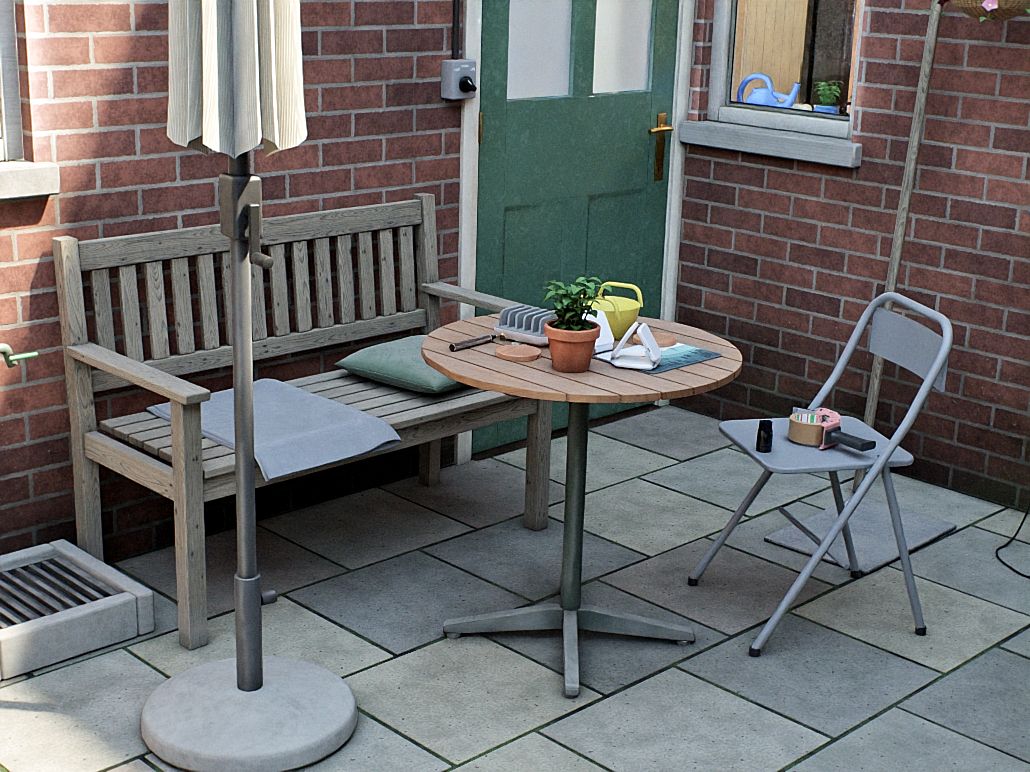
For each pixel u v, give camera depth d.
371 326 4.295
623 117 4.973
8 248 3.564
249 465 3.001
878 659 3.564
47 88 3.541
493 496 4.518
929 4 4.455
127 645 3.518
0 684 3.315
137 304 3.766
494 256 4.700
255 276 4.001
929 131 4.530
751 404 5.203
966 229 4.502
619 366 3.253
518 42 4.587
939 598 3.910
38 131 3.550
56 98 3.563
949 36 4.428
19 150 3.581
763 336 5.113
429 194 4.377
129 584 3.585
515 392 3.100
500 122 4.588
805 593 3.913
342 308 4.220
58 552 3.781
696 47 5.094
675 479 4.710
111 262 3.692
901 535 3.599
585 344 3.184
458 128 4.474
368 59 4.182
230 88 2.741
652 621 3.599
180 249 3.823
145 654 3.472
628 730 3.208
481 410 4.007
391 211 4.286
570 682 3.331
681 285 5.331
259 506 4.270
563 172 4.832
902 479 4.776
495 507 4.432
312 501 4.404
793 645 3.621
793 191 4.919
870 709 3.329
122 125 3.700
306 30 4.016
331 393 3.997
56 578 3.719
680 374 3.227
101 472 3.883
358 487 4.518
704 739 3.182
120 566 3.943
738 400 5.239
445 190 4.494
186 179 3.861
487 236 4.659
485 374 3.181
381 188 4.320
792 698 3.367
